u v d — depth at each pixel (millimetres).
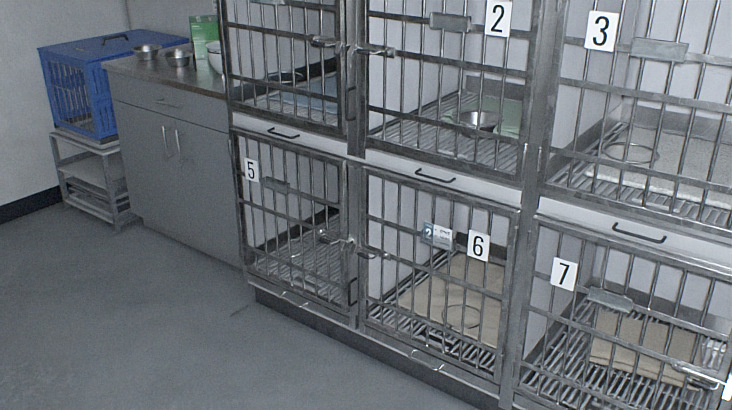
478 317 2429
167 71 2942
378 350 2510
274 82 2289
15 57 3374
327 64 2842
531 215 1841
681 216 1578
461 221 2878
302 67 2717
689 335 2289
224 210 2937
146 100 2999
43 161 3643
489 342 2291
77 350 2583
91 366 2498
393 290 2589
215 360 2531
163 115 2961
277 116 2283
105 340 2640
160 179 3160
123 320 2761
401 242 2556
